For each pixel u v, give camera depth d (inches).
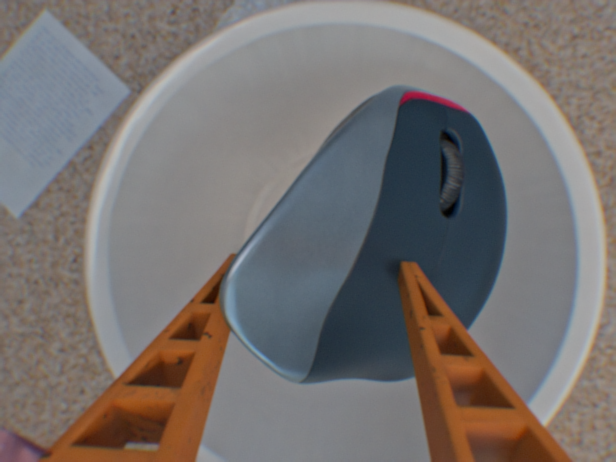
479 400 3.37
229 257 4.64
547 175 9.20
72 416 20.35
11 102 20.50
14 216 20.51
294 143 17.05
